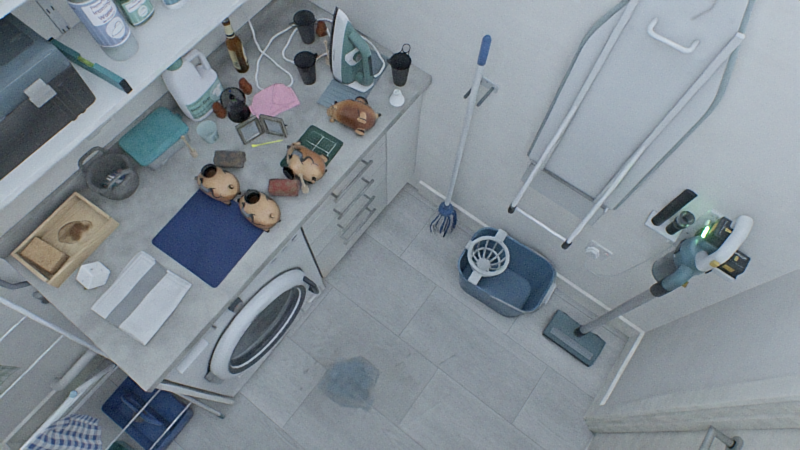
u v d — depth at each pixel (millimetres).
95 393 2220
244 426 2176
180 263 1510
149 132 1598
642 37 1102
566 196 1813
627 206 1661
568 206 1853
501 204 2184
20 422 2065
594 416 2081
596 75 1246
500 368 2281
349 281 2426
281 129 1639
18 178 1115
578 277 2246
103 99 1197
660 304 1988
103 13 1114
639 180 1447
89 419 1486
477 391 2242
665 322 2068
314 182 1541
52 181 1516
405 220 2551
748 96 1114
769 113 1114
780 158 1180
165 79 1524
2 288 1594
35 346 1875
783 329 1276
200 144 1671
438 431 2177
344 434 2168
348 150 1669
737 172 1285
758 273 1513
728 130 1210
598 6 1178
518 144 1780
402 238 2514
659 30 1065
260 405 2209
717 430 1258
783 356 1204
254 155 1658
